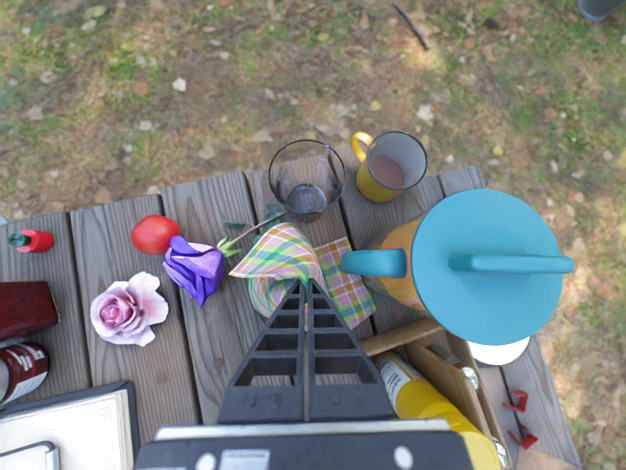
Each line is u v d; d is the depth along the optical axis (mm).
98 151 1141
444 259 172
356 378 360
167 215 378
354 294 372
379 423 96
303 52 1262
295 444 85
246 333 361
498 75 1302
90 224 371
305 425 95
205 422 343
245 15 1275
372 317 382
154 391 345
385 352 358
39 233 349
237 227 381
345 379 359
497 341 169
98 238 368
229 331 360
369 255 197
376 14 1314
